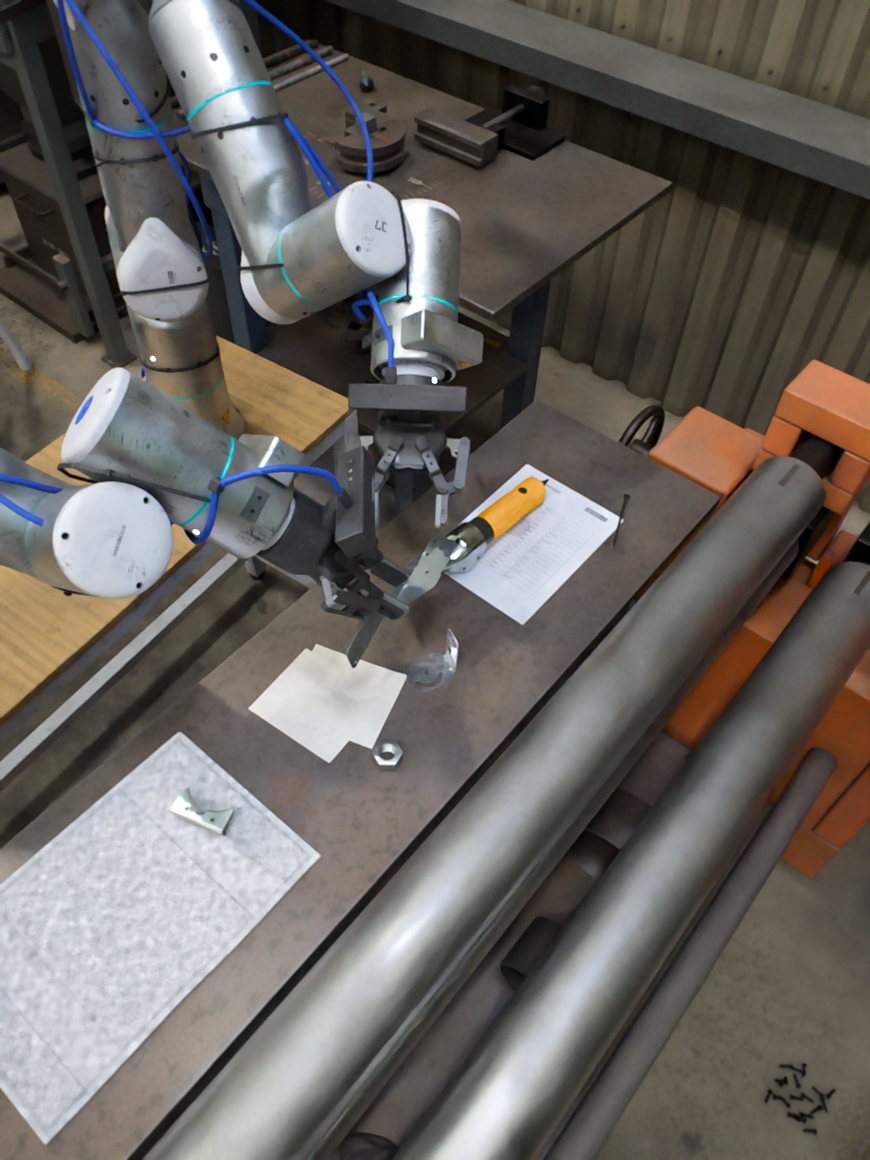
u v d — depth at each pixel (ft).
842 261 7.069
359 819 3.192
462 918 2.685
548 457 4.362
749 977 5.687
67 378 9.184
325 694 3.505
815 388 4.039
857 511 8.232
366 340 5.070
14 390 9.053
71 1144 2.568
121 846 3.100
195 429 2.621
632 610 3.465
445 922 2.658
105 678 6.441
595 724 3.069
